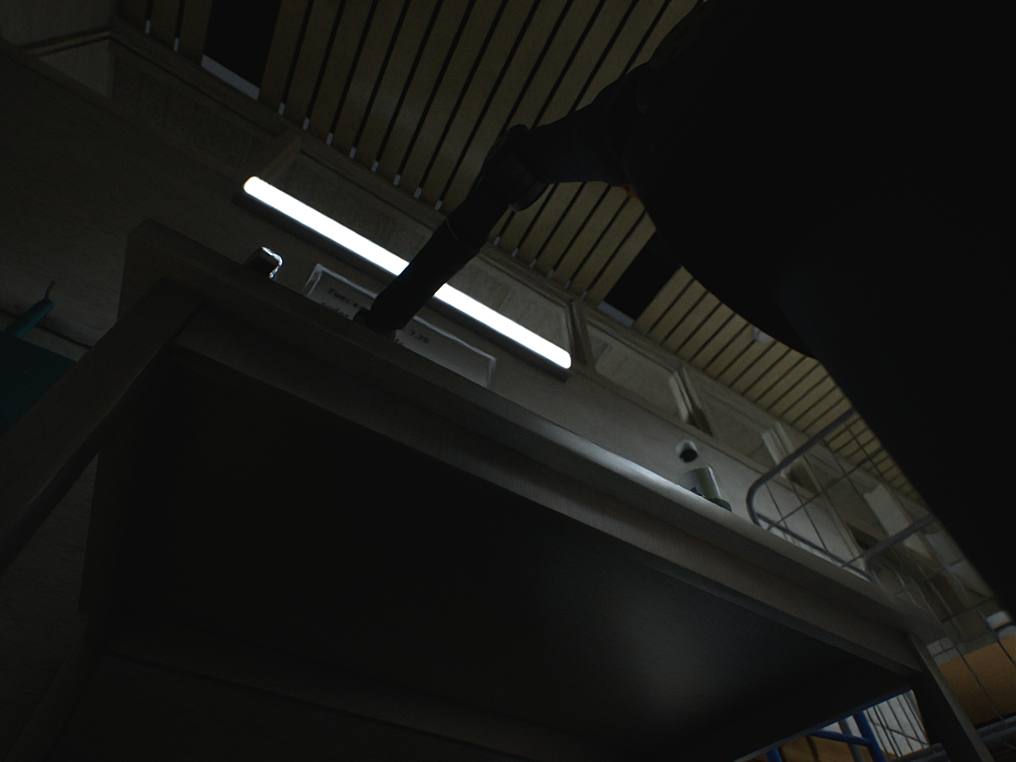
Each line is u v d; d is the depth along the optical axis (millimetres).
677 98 291
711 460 2125
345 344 446
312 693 756
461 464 465
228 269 422
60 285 1037
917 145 173
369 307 1523
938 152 165
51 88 1410
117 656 674
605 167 594
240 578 656
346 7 1827
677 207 283
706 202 282
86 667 637
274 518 585
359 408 442
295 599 684
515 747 865
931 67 181
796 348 339
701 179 275
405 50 1901
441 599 680
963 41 177
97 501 571
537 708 873
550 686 825
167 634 709
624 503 562
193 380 471
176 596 682
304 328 437
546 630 723
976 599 2771
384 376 466
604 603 681
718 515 593
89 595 683
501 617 704
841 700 760
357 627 724
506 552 618
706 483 772
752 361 2697
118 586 610
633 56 2018
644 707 867
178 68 1905
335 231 1578
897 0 217
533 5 1926
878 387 183
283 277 1421
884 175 182
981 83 162
